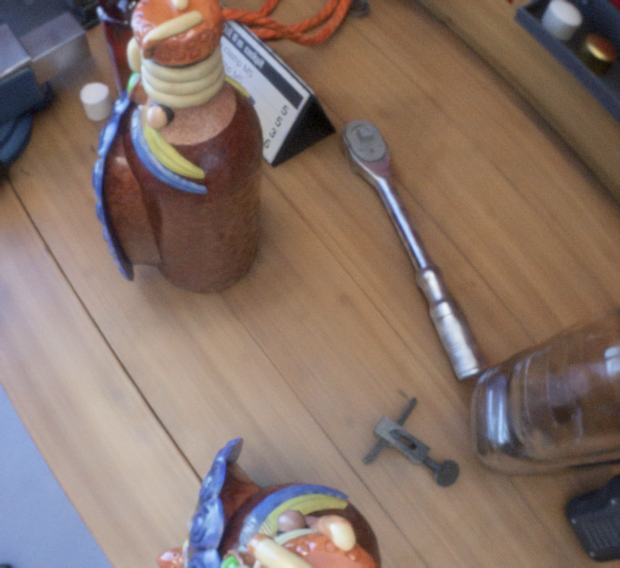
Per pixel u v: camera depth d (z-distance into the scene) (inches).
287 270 20.22
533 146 22.44
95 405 18.54
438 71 23.44
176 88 11.43
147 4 10.31
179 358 19.14
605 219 21.52
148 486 17.81
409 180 21.56
